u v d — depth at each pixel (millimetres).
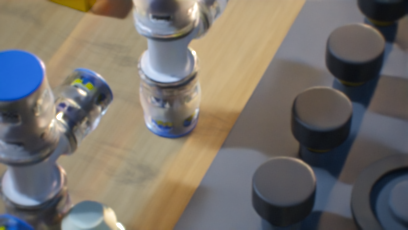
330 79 545
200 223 489
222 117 535
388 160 493
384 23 553
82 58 562
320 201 496
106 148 523
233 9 584
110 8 586
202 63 559
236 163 511
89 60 561
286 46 560
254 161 511
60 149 453
